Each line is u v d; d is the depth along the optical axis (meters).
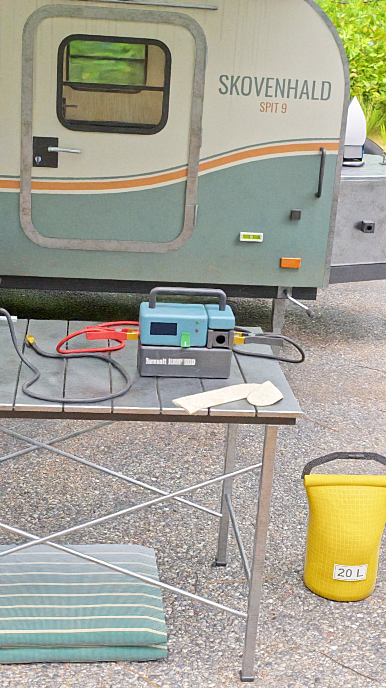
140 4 3.801
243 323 5.102
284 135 4.019
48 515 3.145
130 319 5.040
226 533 2.903
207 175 4.042
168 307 2.355
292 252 4.177
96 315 5.064
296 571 2.936
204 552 3.001
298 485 3.453
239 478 3.473
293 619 2.709
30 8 3.778
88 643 2.455
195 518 3.190
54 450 2.761
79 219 4.049
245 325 5.073
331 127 4.026
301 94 3.973
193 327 2.317
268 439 2.249
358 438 3.857
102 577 2.675
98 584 2.643
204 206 4.081
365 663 2.550
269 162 4.048
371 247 4.643
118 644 2.468
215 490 3.377
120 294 5.434
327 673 2.502
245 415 2.203
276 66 3.929
